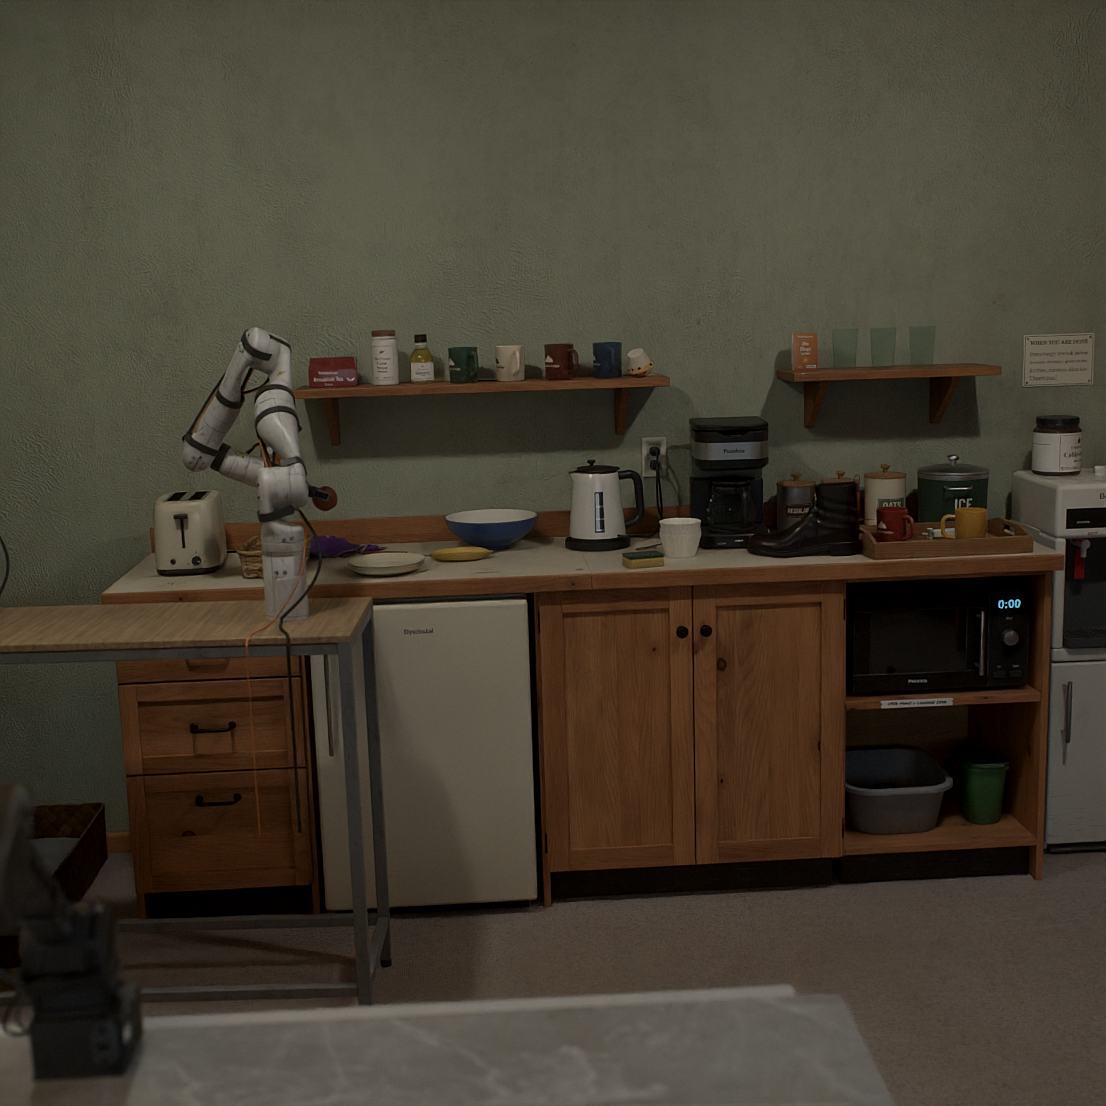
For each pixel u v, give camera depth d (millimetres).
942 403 4040
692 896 3803
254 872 3679
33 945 1470
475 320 4033
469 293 4019
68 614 3220
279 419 3140
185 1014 3252
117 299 3965
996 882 3832
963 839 3828
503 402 4079
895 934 3543
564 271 4025
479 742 3625
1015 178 4054
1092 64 4011
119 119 3881
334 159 3934
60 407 4006
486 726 3619
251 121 3903
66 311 3962
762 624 3653
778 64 3959
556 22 3905
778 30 3944
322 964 3477
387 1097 1468
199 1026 1624
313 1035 1597
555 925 3653
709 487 3983
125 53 3852
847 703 3718
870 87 3986
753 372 4107
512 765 3641
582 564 3698
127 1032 1539
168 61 3863
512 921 3684
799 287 4072
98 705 4163
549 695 3643
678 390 4103
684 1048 1545
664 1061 1520
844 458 4167
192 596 3518
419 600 3616
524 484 4124
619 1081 1484
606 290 4041
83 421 4017
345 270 3987
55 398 4001
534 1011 1635
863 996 3239
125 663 3562
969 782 3912
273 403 3166
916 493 4198
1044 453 3983
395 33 3885
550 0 3894
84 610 3257
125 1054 1529
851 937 3534
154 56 3858
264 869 3688
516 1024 1607
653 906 3748
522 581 3561
